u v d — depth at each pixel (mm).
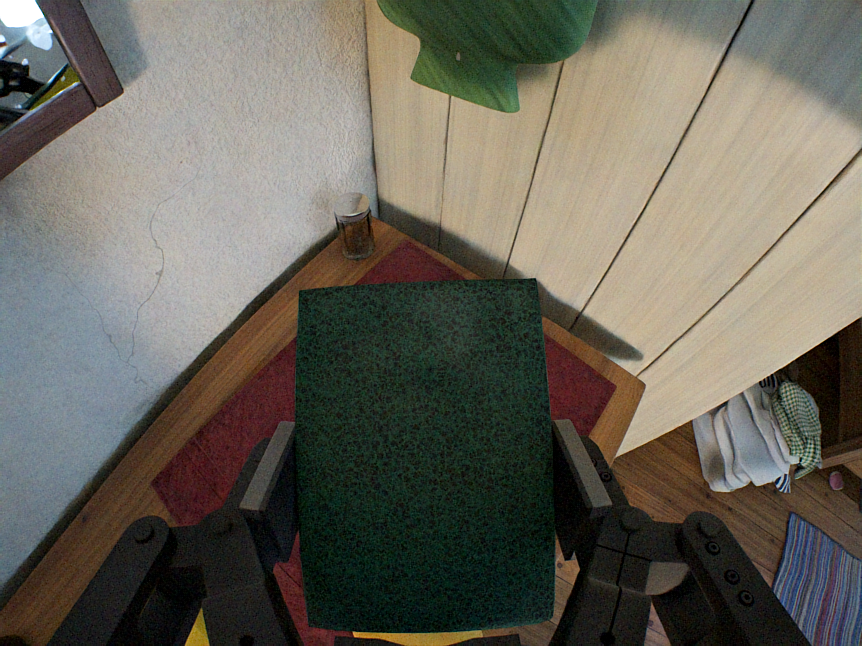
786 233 220
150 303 317
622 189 308
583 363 414
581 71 248
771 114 173
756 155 200
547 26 195
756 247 247
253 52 256
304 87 329
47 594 247
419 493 93
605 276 398
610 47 218
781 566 956
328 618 83
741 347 323
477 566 87
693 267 309
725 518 1089
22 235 175
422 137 415
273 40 263
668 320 375
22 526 251
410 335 104
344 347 104
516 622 82
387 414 99
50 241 197
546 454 95
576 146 307
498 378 100
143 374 348
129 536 59
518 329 104
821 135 156
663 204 288
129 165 226
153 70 197
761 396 1101
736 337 321
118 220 243
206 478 336
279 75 295
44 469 262
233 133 296
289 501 90
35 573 255
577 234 383
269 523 76
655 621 924
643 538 63
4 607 228
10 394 208
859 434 914
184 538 67
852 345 1150
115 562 53
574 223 375
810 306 237
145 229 272
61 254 210
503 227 448
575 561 1054
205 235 338
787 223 213
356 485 94
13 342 198
